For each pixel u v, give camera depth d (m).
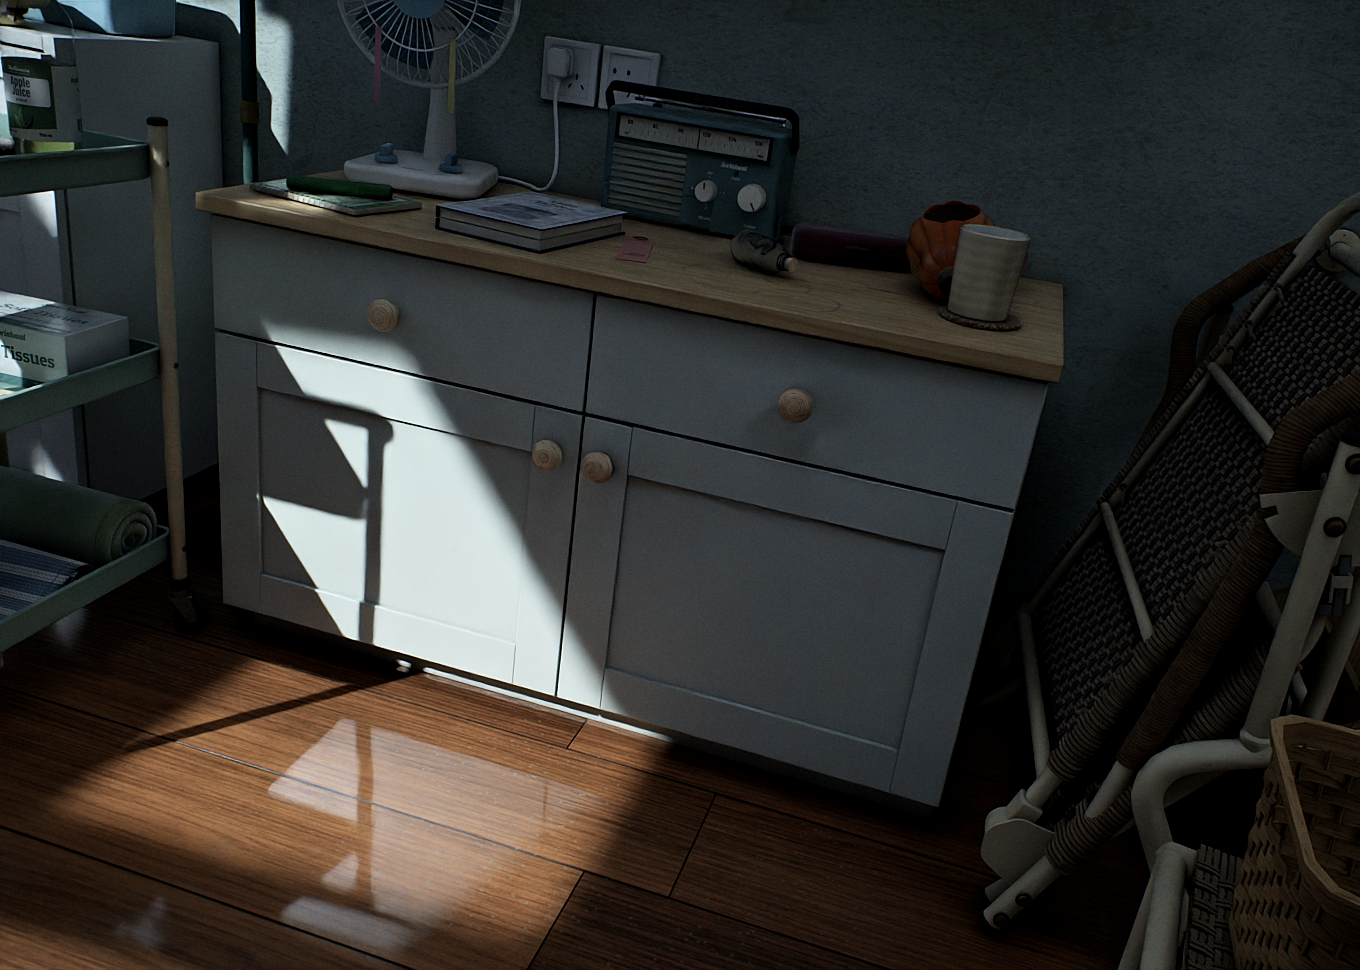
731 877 1.322
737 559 1.357
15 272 1.641
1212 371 1.423
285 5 1.757
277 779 1.377
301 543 1.536
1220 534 1.207
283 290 1.405
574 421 1.351
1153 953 0.894
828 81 1.570
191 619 1.626
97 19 1.646
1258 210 1.474
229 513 1.546
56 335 1.362
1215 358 1.450
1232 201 1.479
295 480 1.503
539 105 1.696
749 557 1.352
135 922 1.152
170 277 1.441
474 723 1.528
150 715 1.458
